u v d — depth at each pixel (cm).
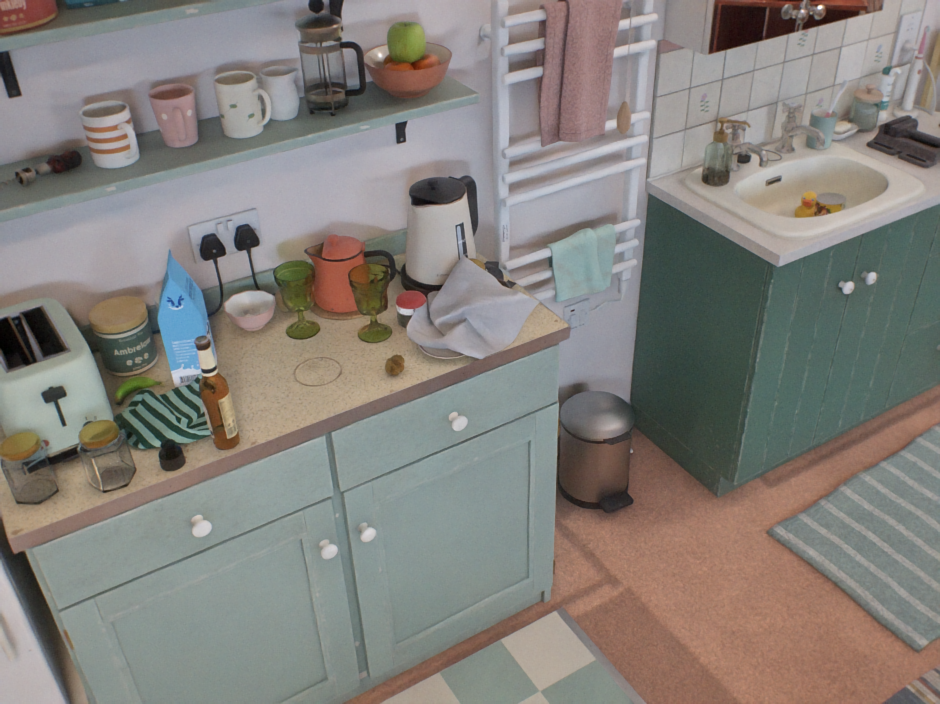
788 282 238.4
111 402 184.2
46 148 175.5
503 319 195.9
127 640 180.8
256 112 178.4
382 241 223.4
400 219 225.3
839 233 235.8
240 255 207.6
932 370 305.2
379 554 205.6
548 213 249.3
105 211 187.1
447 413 195.1
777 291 237.9
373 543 202.8
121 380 189.9
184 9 157.2
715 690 231.3
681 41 235.0
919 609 248.2
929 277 274.6
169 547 173.9
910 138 280.1
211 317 207.7
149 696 191.3
